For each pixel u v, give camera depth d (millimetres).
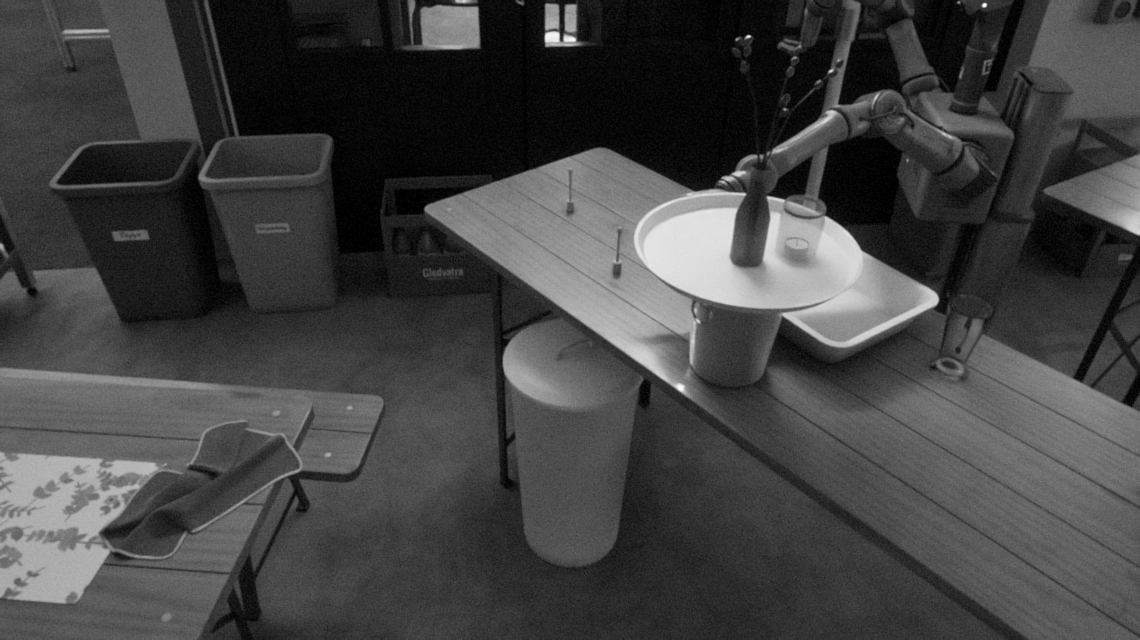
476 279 3039
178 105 2868
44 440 1342
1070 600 1126
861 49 3107
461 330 2894
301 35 3183
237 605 1781
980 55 1875
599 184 2132
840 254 1398
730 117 3183
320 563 2080
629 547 2138
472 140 3096
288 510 2118
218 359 2739
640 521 2209
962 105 1950
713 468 2372
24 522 1202
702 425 2519
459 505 2243
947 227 3067
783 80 3127
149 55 2759
